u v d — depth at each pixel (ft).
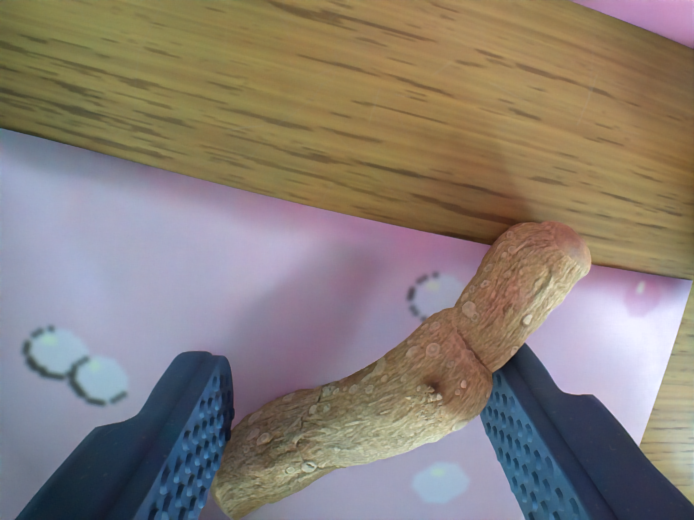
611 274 0.369
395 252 0.337
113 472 0.170
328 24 0.323
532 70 0.351
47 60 0.286
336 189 0.329
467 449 0.355
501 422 0.266
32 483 0.294
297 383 0.326
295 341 0.325
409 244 0.339
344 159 0.329
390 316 0.338
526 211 0.355
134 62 0.298
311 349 0.327
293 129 0.321
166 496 0.182
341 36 0.325
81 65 0.291
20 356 0.289
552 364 0.364
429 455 0.349
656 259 0.380
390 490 0.344
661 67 0.373
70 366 0.295
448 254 0.344
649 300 0.379
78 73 0.291
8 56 0.281
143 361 0.304
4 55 0.281
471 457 0.356
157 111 0.303
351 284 0.332
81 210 0.294
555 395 0.245
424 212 0.341
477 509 0.360
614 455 0.193
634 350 0.379
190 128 0.308
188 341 0.310
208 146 0.311
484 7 0.343
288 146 0.321
